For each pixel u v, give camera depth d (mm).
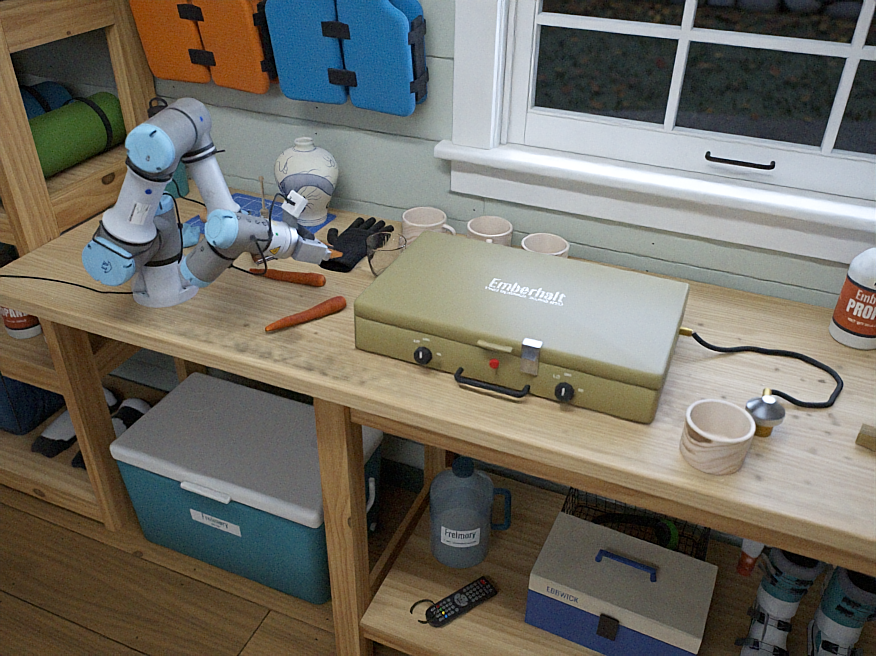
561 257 1520
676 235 1654
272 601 2036
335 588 1713
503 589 1833
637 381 1221
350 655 1831
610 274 1467
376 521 2232
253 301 1561
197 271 1347
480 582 1826
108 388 2606
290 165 1731
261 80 1742
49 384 1966
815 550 1191
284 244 1373
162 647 1919
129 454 1988
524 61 1636
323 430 1461
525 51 1625
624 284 1436
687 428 1172
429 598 1808
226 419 2094
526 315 1341
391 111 1663
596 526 1780
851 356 1438
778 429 1262
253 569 2050
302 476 1920
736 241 1593
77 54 2034
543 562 1691
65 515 2270
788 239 1551
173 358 2517
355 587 1682
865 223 1445
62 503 2255
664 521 1931
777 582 1597
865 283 1392
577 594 1634
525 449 1235
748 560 1847
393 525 2260
